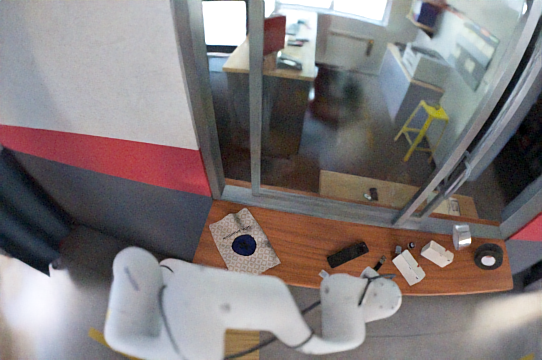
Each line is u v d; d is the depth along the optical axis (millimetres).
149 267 324
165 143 670
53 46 428
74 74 503
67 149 823
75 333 1230
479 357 1087
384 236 805
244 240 790
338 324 333
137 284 296
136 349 224
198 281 273
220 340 250
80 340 1205
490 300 1397
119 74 494
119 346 231
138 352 223
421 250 763
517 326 1146
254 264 739
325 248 780
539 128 2225
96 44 427
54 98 588
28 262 1148
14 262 1463
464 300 1452
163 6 355
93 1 339
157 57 448
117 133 675
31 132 786
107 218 1401
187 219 1063
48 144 831
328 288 381
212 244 780
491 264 638
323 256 762
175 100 537
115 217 1330
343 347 300
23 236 1121
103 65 475
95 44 427
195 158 698
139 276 304
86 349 1172
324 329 351
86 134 711
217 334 249
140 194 974
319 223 840
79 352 1140
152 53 441
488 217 1969
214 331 247
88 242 1739
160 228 1255
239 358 684
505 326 1192
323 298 383
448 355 1178
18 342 997
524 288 1349
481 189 2218
